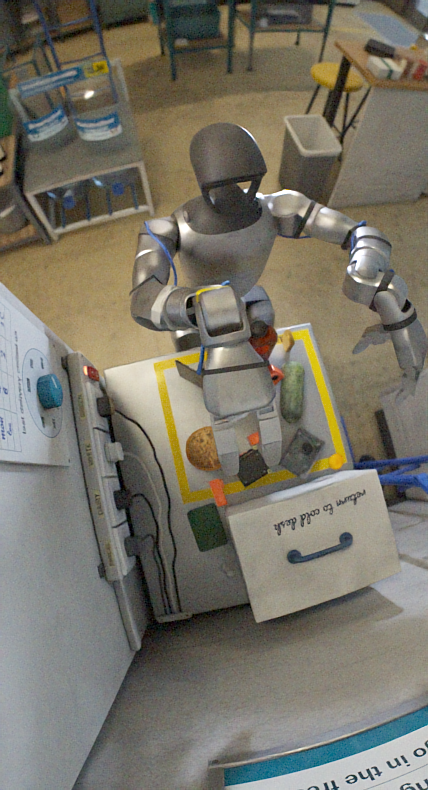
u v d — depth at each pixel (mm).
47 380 484
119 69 1489
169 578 748
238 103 2265
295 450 803
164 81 2383
